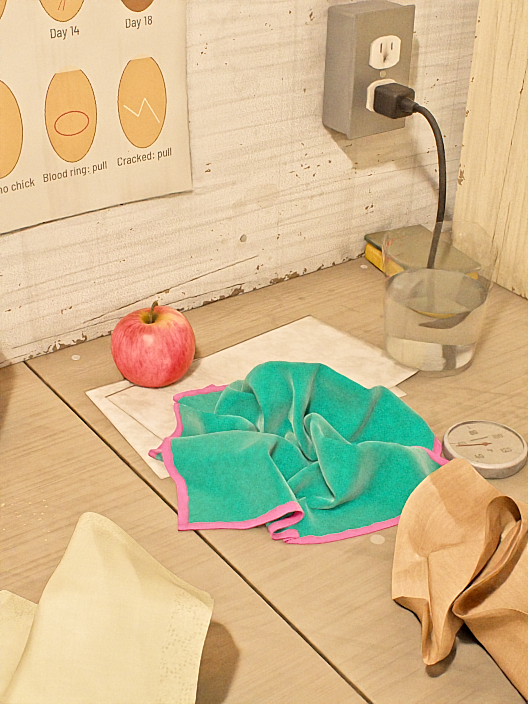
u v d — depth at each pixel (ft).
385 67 3.168
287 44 3.113
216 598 2.235
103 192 2.943
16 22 2.594
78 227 2.954
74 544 1.859
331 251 3.586
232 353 3.098
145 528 2.423
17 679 1.674
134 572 1.795
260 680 2.046
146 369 2.843
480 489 2.318
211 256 3.283
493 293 3.480
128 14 2.762
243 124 3.141
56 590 1.731
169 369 2.855
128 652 1.694
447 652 1.989
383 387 2.718
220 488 2.519
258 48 3.058
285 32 3.091
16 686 1.664
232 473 2.496
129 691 1.686
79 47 2.721
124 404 2.850
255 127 3.172
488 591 2.077
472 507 2.336
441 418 2.840
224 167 3.167
